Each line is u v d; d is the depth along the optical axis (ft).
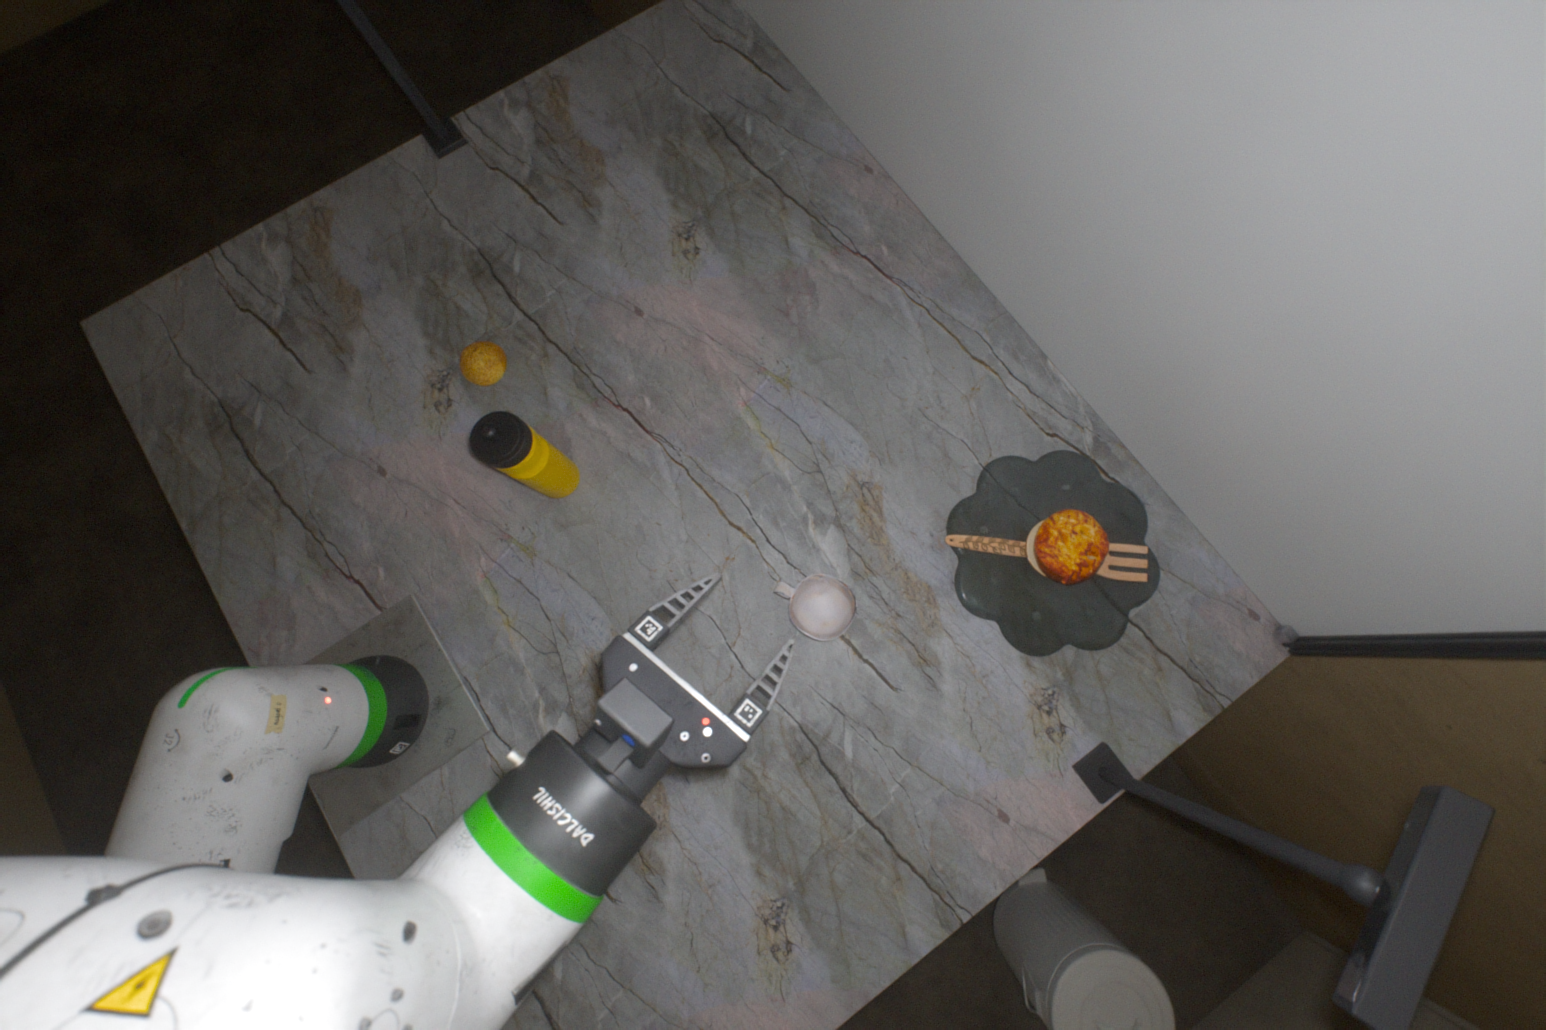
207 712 1.751
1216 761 4.393
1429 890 1.173
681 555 2.707
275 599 2.677
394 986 0.693
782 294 2.983
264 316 2.976
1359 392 1.753
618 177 3.135
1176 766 5.023
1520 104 1.170
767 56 3.294
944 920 2.388
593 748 1.163
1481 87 1.200
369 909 0.723
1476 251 1.352
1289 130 1.517
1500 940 2.937
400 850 2.455
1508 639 1.765
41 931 0.582
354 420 2.856
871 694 2.573
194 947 0.587
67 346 5.915
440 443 2.829
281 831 1.911
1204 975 4.696
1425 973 1.129
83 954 0.569
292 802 1.942
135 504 5.567
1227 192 1.735
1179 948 4.737
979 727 2.542
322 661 2.580
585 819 1.043
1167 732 2.533
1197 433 2.377
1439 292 1.453
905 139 2.837
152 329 2.965
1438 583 1.894
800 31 3.038
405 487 2.784
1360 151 1.422
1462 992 3.452
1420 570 1.920
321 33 6.716
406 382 2.896
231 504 2.772
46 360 5.885
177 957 0.577
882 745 2.529
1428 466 1.712
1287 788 3.785
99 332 2.964
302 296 2.999
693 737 1.251
